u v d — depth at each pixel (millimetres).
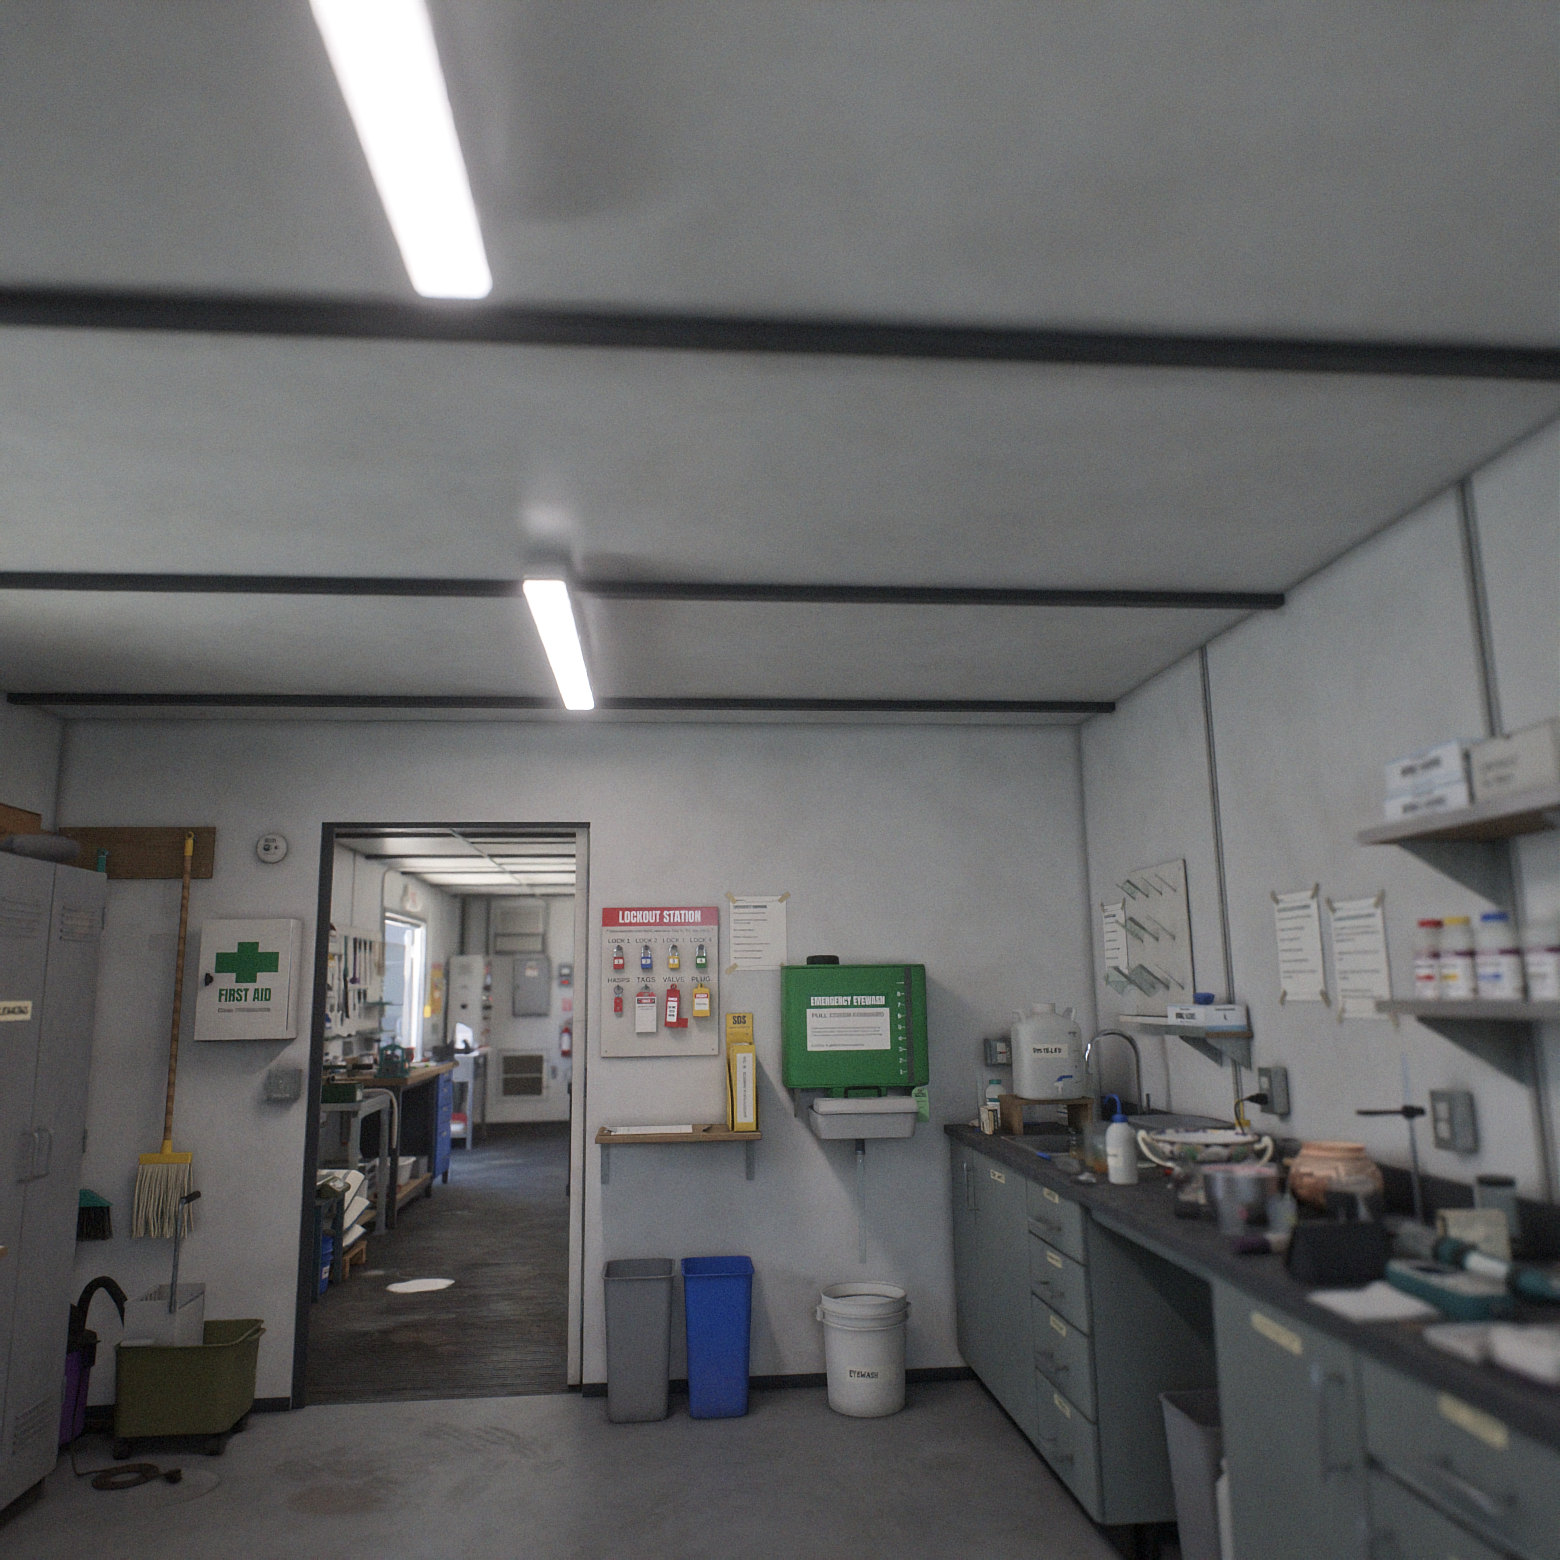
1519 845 2297
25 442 2211
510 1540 3072
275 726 4465
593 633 3440
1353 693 2854
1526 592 2280
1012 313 1833
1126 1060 4255
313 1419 3969
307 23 1267
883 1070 4221
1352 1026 2855
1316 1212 2627
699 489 2461
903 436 2237
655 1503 3281
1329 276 1749
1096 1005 4553
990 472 2400
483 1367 4495
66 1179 3457
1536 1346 1486
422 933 10938
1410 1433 1677
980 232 1635
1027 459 2343
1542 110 1420
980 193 1554
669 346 1857
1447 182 1546
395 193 1390
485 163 1485
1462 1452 1568
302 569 2890
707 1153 4333
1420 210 1601
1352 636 2858
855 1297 4234
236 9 1248
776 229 1622
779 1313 4258
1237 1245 2231
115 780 4376
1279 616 3199
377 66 1199
